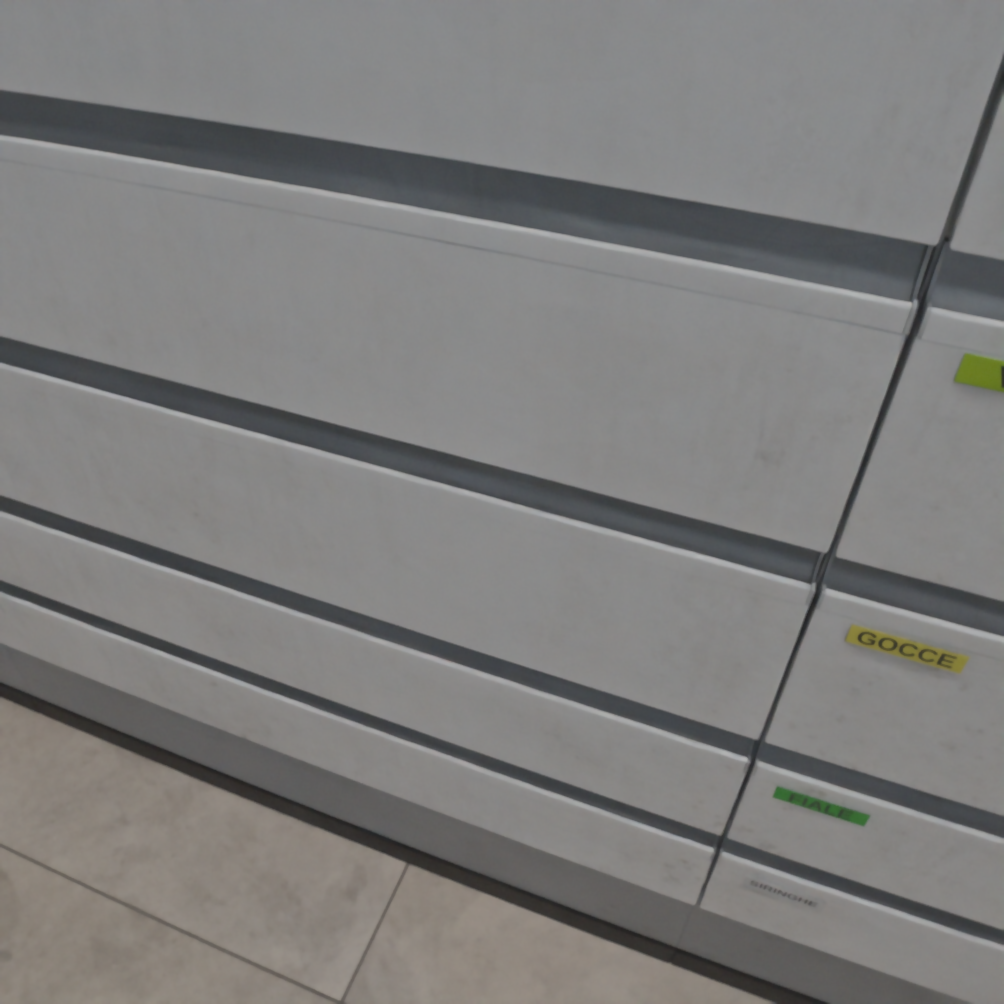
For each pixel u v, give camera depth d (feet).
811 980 2.186
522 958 2.404
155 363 1.509
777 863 1.842
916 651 1.291
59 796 2.729
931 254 1.026
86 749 2.850
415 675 1.823
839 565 1.311
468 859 2.446
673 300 1.086
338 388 1.388
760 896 1.884
